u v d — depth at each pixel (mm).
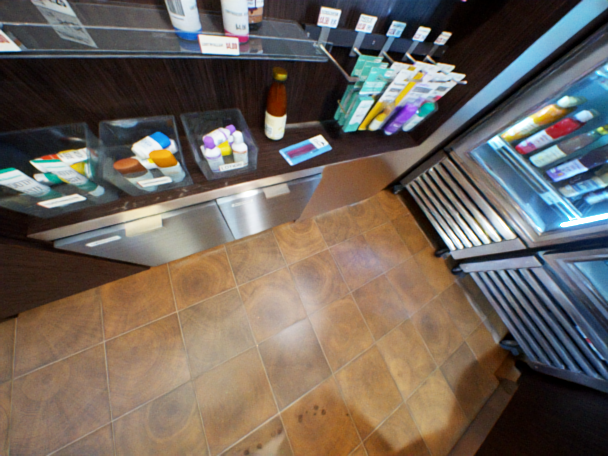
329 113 629
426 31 452
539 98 591
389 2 381
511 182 839
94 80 308
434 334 950
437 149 942
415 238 1202
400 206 1296
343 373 786
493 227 872
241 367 719
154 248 554
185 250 684
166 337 706
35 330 627
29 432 528
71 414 564
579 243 660
